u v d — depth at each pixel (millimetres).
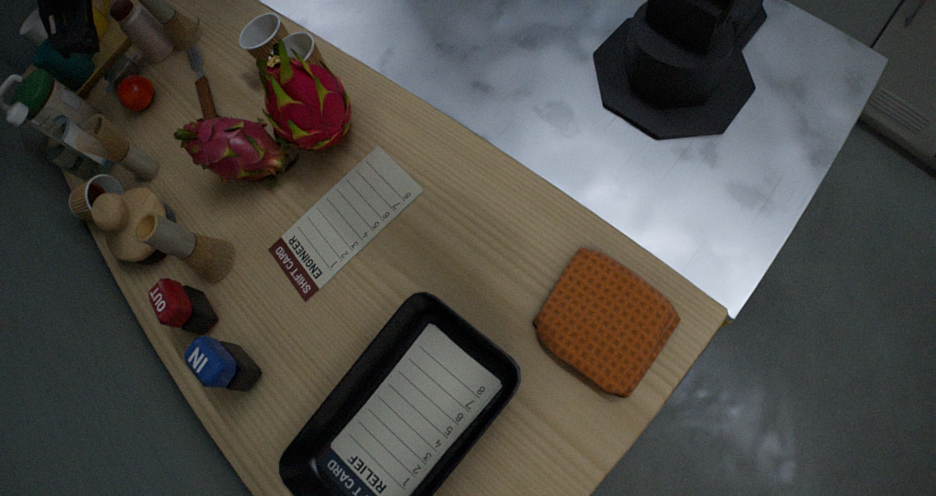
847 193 1205
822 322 1117
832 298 1129
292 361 449
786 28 561
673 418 1130
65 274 456
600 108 575
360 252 472
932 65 905
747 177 509
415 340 427
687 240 501
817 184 488
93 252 553
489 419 387
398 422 403
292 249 489
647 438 1128
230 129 462
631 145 551
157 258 520
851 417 1027
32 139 642
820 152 499
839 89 518
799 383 1085
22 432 256
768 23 569
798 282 1163
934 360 1012
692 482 1070
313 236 488
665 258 500
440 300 396
